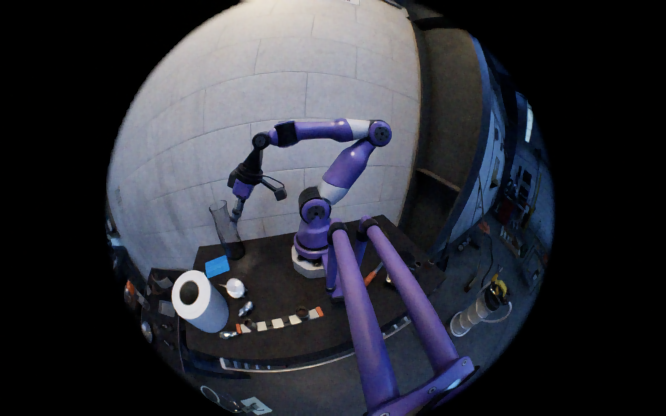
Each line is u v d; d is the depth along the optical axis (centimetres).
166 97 15.6
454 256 167.5
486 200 223.6
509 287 70.7
